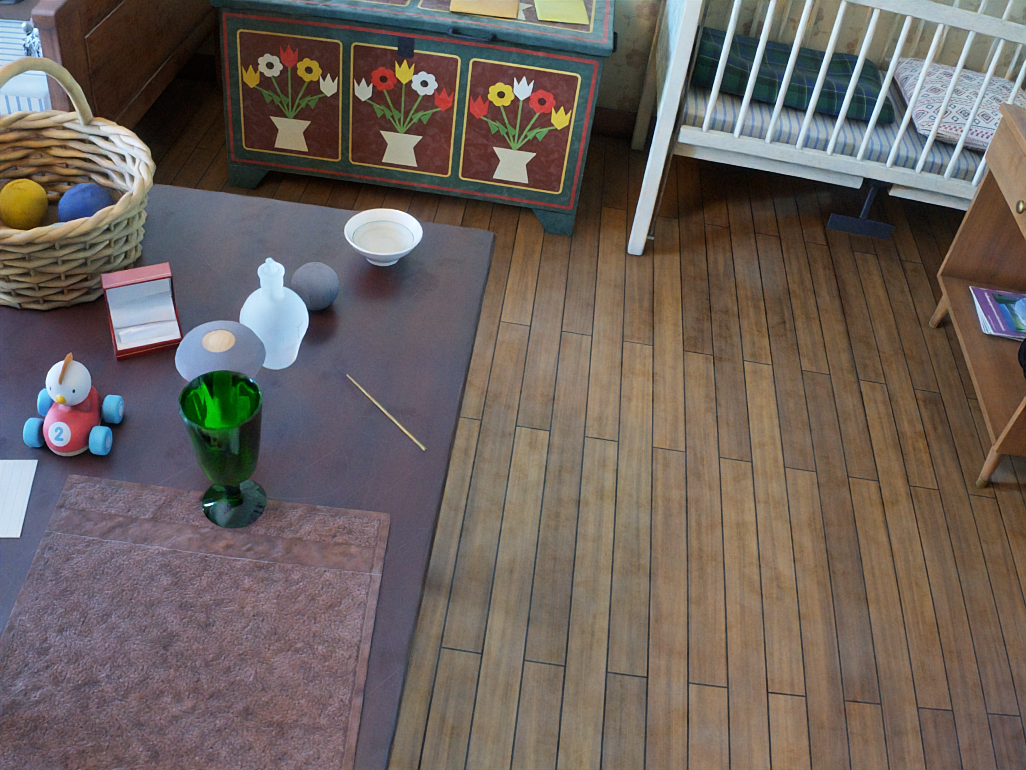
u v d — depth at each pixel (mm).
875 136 2399
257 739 781
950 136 2356
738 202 2882
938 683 1756
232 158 2590
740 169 3025
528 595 1817
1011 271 2428
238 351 945
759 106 2428
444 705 1634
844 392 2325
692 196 2873
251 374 946
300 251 1259
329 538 939
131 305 1102
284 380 1090
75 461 971
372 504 980
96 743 756
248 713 797
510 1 2358
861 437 2219
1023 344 2141
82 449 969
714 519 1997
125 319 1103
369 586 905
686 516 1995
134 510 933
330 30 2305
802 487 2087
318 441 1032
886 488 2111
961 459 2203
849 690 1731
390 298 1211
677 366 2323
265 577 898
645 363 2317
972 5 2614
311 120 2486
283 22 2300
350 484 995
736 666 1749
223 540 921
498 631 1754
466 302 1222
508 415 2146
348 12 2253
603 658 1735
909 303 2623
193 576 888
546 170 2518
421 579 925
